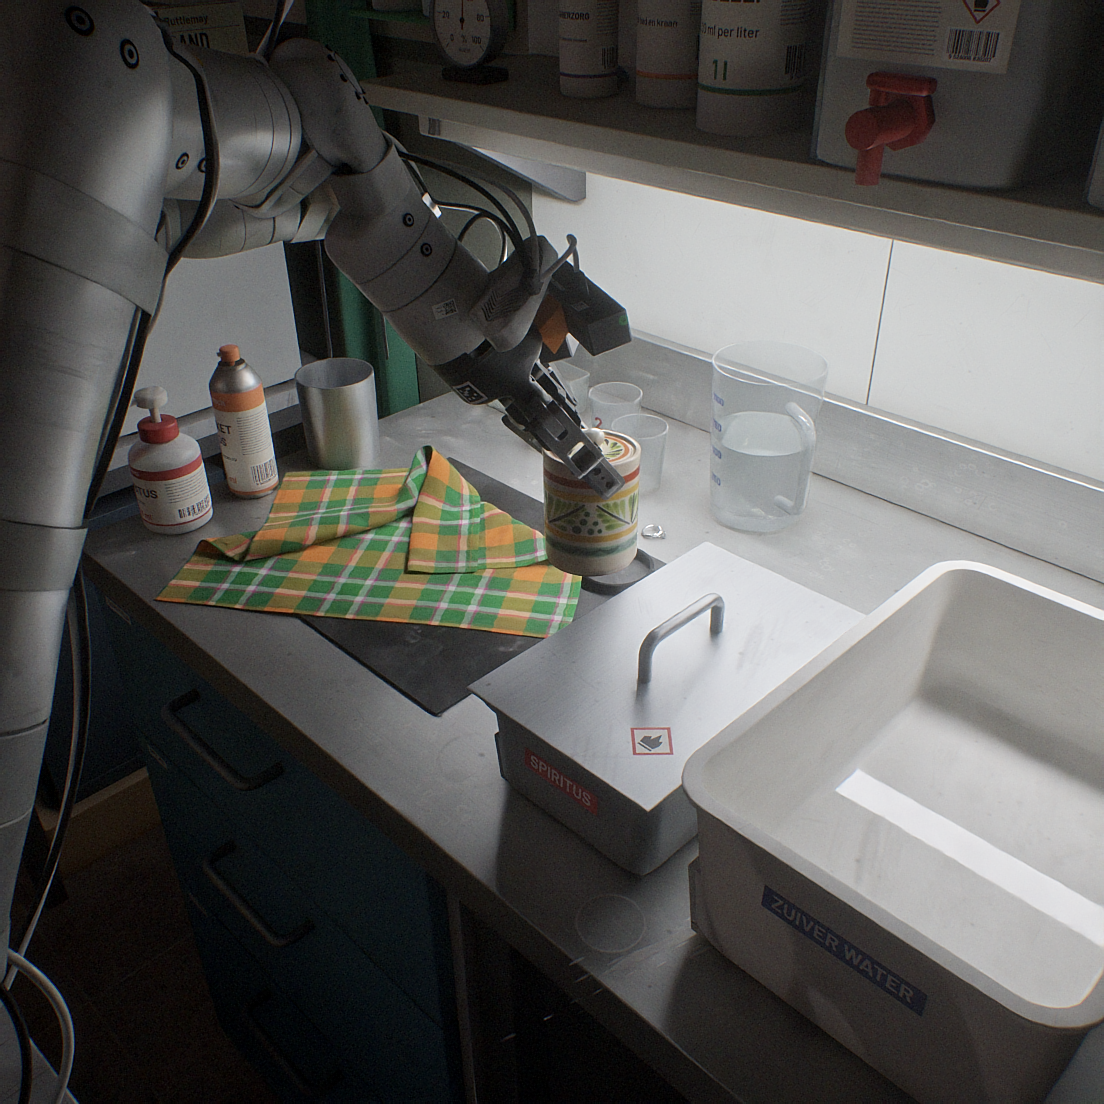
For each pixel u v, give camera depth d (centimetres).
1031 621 76.7
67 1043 44.9
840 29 72.9
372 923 90.4
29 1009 165.3
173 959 172.3
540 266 70.1
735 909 62.3
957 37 67.8
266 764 94.0
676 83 94.7
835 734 73.6
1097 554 98.7
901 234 77.9
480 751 81.6
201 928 135.2
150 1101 152.7
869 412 110.2
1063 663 76.1
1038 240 69.0
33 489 33.7
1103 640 73.5
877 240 104.1
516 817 75.9
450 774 79.5
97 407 36.1
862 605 97.0
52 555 34.8
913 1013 54.7
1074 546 100.0
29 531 33.7
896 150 72.2
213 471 179.8
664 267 124.3
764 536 107.2
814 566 102.5
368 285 68.9
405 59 142.5
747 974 65.0
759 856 58.2
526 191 135.9
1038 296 95.3
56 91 31.5
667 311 126.5
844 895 53.8
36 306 32.4
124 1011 164.7
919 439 107.1
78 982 169.1
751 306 117.6
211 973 140.9
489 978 84.0
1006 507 103.3
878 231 79.1
